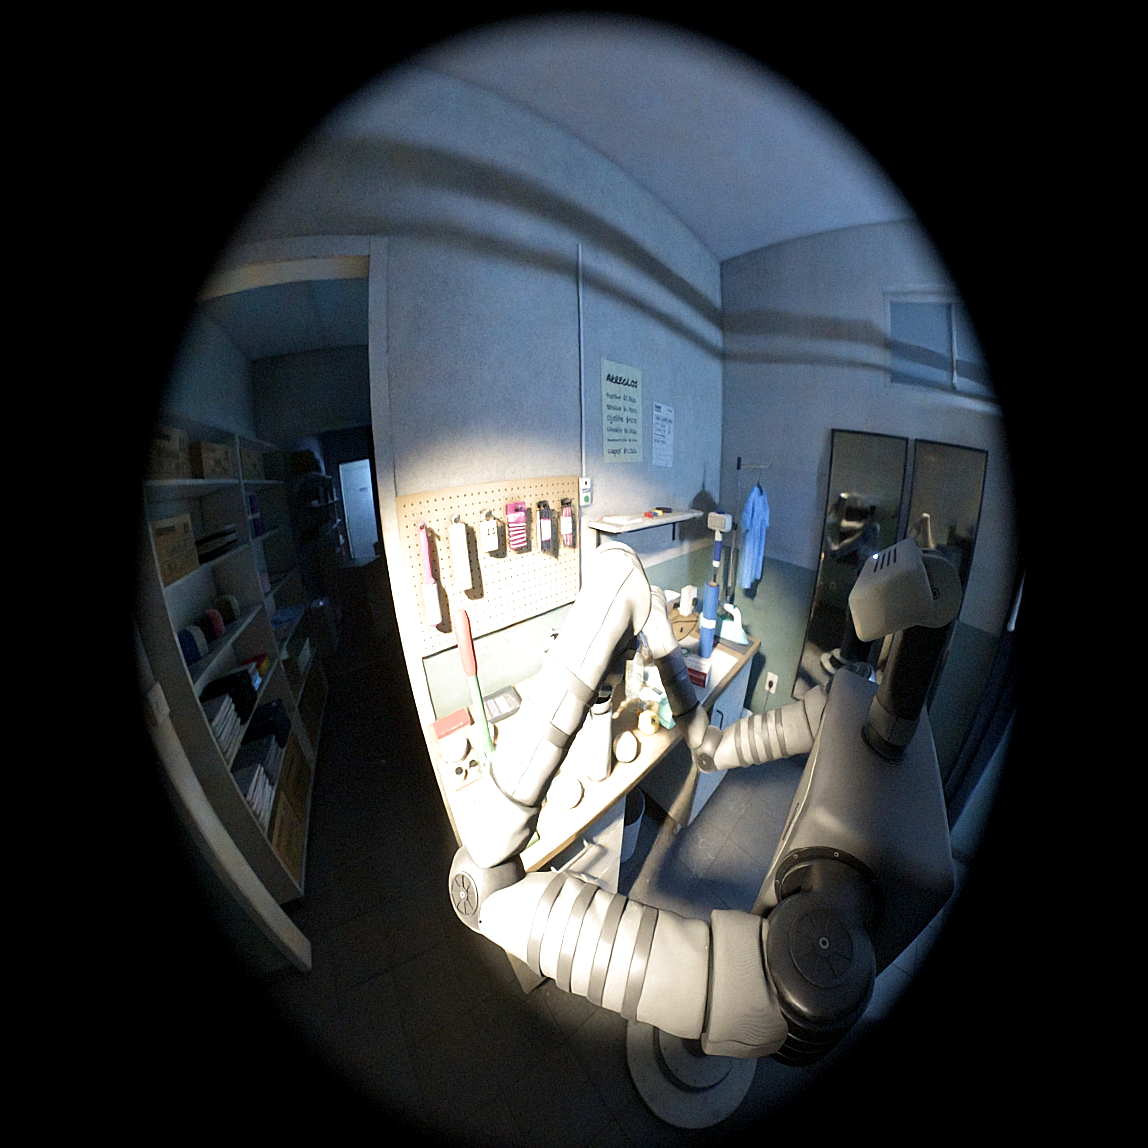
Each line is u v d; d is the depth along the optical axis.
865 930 0.139
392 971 0.835
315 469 3.124
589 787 0.769
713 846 1.368
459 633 0.580
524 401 0.961
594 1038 0.725
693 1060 0.558
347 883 1.105
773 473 1.603
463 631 0.582
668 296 1.278
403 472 0.770
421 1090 0.502
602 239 0.978
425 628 0.891
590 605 0.326
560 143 0.748
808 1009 0.113
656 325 1.268
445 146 0.548
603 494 1.276
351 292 1.428
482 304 0.787
